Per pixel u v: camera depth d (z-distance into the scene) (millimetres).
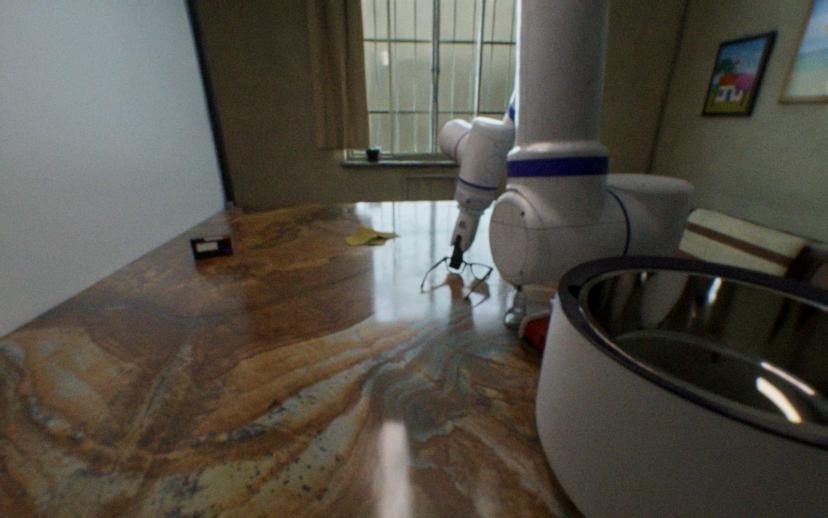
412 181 2460
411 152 2465
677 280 468
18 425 492
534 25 516
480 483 417
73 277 845
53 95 809
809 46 1562
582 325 333
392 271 988
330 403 532
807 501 220
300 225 1399
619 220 568
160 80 1200
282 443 467
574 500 349
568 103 515
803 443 212
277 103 2215
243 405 528
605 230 559
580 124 522
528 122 551
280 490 408
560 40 500
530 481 420
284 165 2350
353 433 482
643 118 2441
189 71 1383
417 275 964
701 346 457
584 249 554
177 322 739
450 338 690
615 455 296
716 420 235
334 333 704
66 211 832
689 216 1805
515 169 571
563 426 352
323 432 483
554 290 884
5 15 711
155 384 568
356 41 2023
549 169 530
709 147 2087
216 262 1042
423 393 552
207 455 450
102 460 442
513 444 467
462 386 567
